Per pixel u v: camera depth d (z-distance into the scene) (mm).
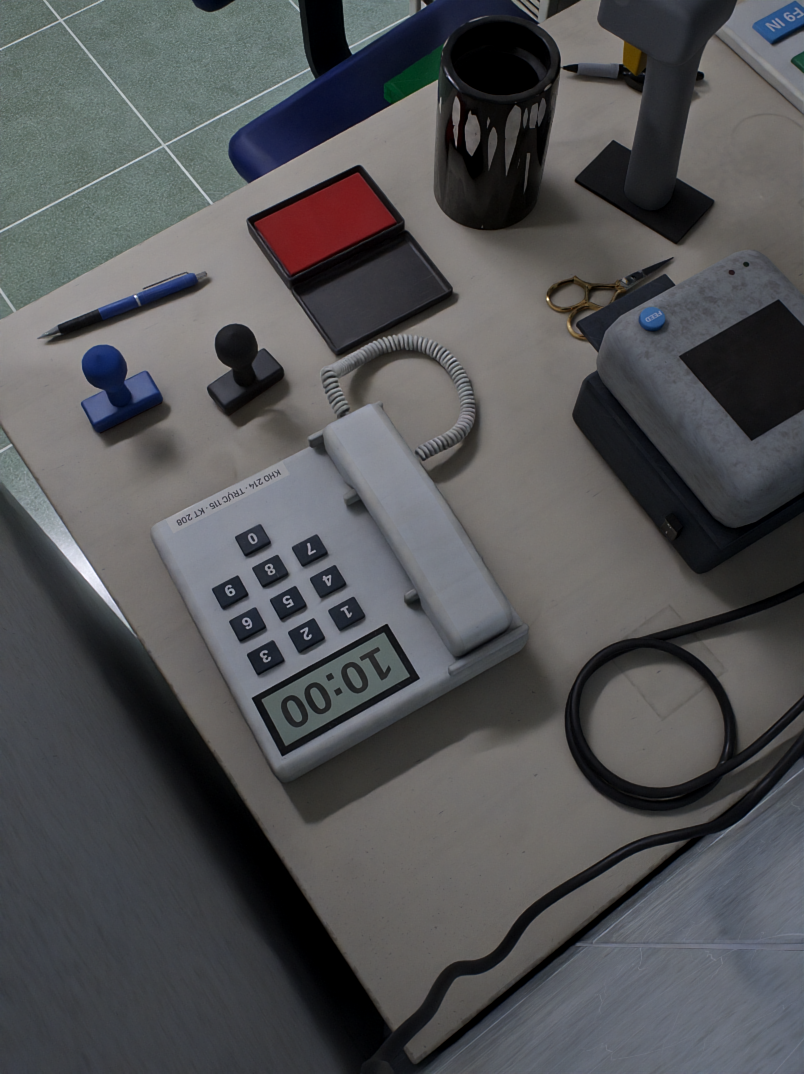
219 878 589
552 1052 360
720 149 831
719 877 447
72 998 223
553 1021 415
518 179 752
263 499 672
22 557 680
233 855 749
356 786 631
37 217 1752
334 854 615
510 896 605
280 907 844
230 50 1904
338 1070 552
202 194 1770
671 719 646
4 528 689
